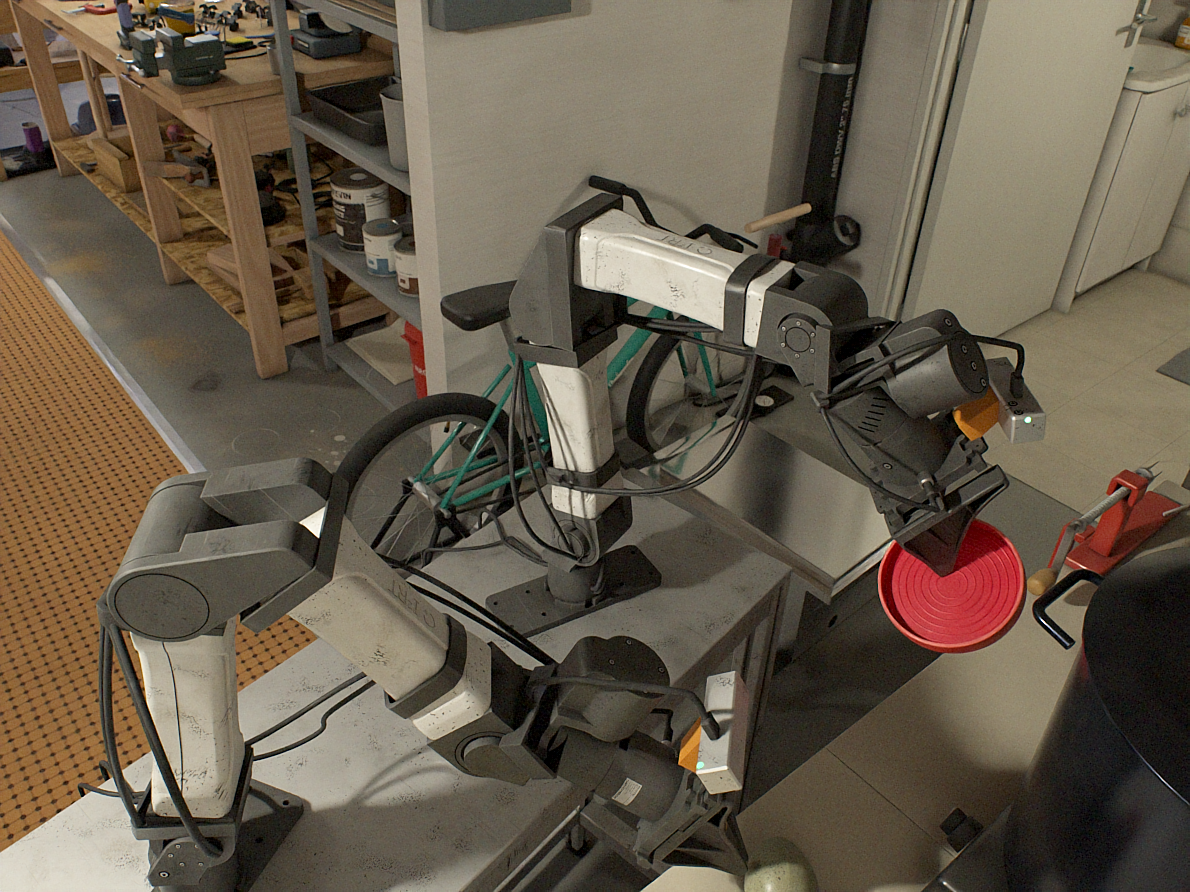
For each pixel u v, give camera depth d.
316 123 2.626
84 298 3.527
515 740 0.690
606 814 1.724
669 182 2.590
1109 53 2.992
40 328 3.334
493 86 2.114
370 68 2.829
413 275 2.567
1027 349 3.367
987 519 2.626
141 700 0.609
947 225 2.856
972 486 0.798
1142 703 0.600
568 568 1.054
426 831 0.887
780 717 2.078
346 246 2.811
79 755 1.957
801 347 0.762
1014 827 0.759
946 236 2.882
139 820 0.716
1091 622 0.663
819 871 0.852
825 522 2.151
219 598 0.590
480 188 2.217
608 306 0.939
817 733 2.047
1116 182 3.287
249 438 2.853
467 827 0.891
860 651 2.234
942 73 2.552
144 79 2.722
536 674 0.740
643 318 0.942
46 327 3.340
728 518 2.187
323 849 0.871
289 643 2.209
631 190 2.336
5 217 4.088
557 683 0.696
